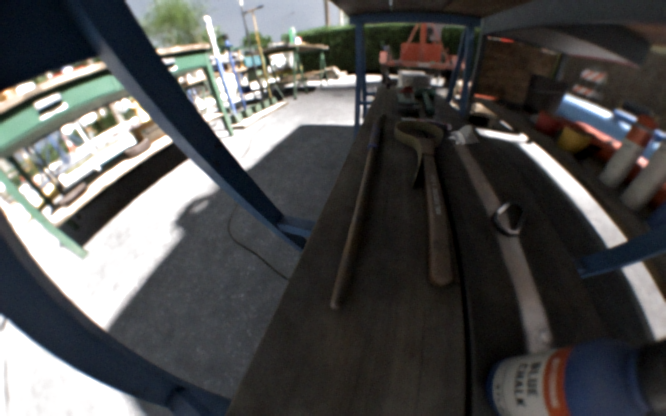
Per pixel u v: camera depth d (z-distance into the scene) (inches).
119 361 2.67
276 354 4.95
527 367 2.28
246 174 8.54
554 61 24.64
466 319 5.24
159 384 3.66
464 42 26.90
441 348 4.51
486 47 31.29
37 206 34.93
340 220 9.76
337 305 5.78
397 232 8.73
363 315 5.89
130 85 3.37
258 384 4.13
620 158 7.20
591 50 12.34
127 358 2.93
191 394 4.56
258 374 4.39
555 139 17.67
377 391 3.85
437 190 9.61
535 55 26.48
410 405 3.35
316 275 7.38
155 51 3.44
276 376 4.37
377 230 8.98
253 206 9.38
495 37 29.19
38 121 10.88
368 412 3.39
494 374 3.13
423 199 10.35
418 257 7.48
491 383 2.99
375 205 10.39
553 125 17.62
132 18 2.49
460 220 8.73
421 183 11.55
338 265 7.68
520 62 29.44
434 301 5.85
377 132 16.71
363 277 7.11
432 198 9.17
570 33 10.98
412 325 5.33
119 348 2.97
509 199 9.32
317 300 6.51
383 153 15.16
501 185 10.46
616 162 7.68
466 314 5.37
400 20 27.49
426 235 8.34
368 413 3.36
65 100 14.45
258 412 3.43
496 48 30.32
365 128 20.14
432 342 4.73
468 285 6.03
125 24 2.41
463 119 21.74
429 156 12.49
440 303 5.74
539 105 25.87
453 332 4.82
